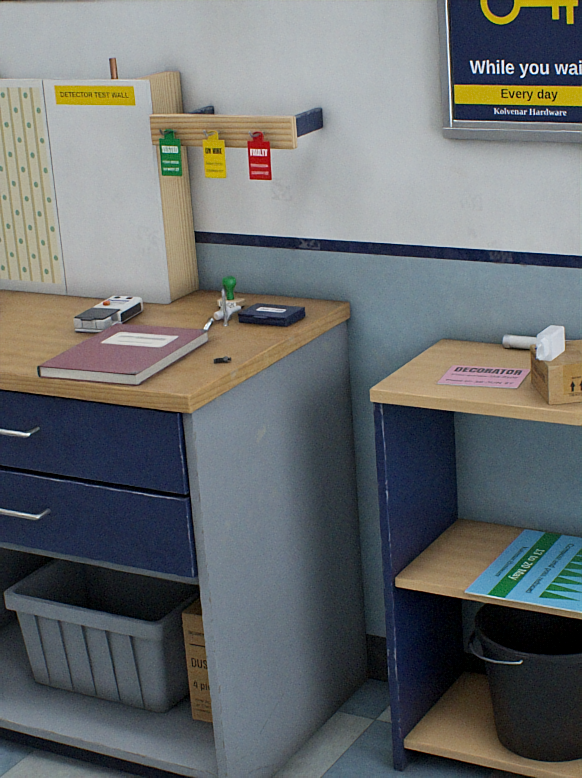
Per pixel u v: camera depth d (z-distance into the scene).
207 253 3.388
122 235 3.326
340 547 3.342
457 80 2.971
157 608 3.538
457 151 3.030
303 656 3.247
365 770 3.181
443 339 3.162
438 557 3.107
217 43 3.216
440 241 3.107
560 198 2.957
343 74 3.098
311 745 3.284
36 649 3.398
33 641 3.393
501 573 3.013
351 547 3.387
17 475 3.039
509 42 2.898
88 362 2.908
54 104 3.308
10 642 3.633
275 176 3.246
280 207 3.263
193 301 3.331
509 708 3.027
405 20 2.999
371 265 3.200
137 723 3.255
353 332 3.270
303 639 3.240
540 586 2.950
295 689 3.232
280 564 3.126
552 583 2.958
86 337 3.138
